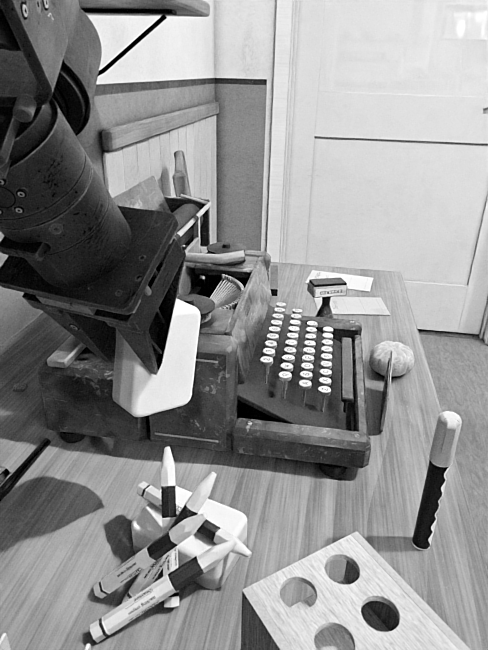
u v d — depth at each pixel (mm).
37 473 536
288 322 745
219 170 2224
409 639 276
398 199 2247
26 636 384
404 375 727
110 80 1139
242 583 428
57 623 393
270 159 2172
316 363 684
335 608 291
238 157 2188
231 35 1998
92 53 299
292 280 1043
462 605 415
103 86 1107
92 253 294
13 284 323
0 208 254
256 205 2263
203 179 1990
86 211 277
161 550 384
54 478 531
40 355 752
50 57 217
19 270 329
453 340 2392
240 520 446
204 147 1960
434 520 446
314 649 270
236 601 413
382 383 707
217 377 508
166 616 400
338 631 321
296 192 2290
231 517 449
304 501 511
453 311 2408
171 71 1541
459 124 2073
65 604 407
